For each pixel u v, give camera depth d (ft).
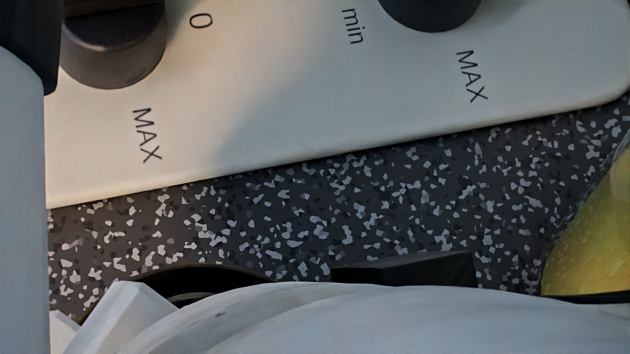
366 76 1.726
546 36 1.763
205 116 1.692
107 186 1.657
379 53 1.737
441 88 1.729
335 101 1.712
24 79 0.528
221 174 1.681
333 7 1.751
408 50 1.741
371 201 1.701
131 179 1.661
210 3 1.739
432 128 1.714
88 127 1.676
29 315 0.524
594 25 1.773
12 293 0.508
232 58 1.719
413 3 1.702
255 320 0.710
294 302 0.720
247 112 1.698
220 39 1.725
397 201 1.703
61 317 1.231
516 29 1.762
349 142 1.699
